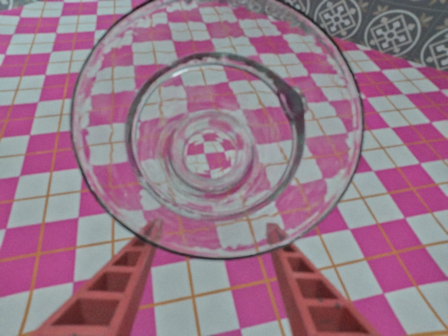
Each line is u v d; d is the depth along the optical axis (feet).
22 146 1.139
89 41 1.652
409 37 1.602
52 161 1.100
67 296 0.805
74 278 0.836
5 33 1.656
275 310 0.808
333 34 1.810
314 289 0.276
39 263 0.858
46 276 0.836
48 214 0.960
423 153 1.217
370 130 1.291
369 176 1.125
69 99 1.328
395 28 1.607
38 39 1.641
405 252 0.933
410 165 1.171
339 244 0.941
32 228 0.926
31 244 0.893
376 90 1.483
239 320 0.788
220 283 0.847
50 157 1.111
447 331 0.803
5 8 1.812
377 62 1.655
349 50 1.724
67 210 0.973
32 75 1.429
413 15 1.530
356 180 1.110
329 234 0.962
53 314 0.211
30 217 0.950
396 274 0.886
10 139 1.159
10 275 0.834
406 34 1.599
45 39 1.645
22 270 0.844
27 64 1.485
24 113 1.257
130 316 0.236
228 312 0.799
